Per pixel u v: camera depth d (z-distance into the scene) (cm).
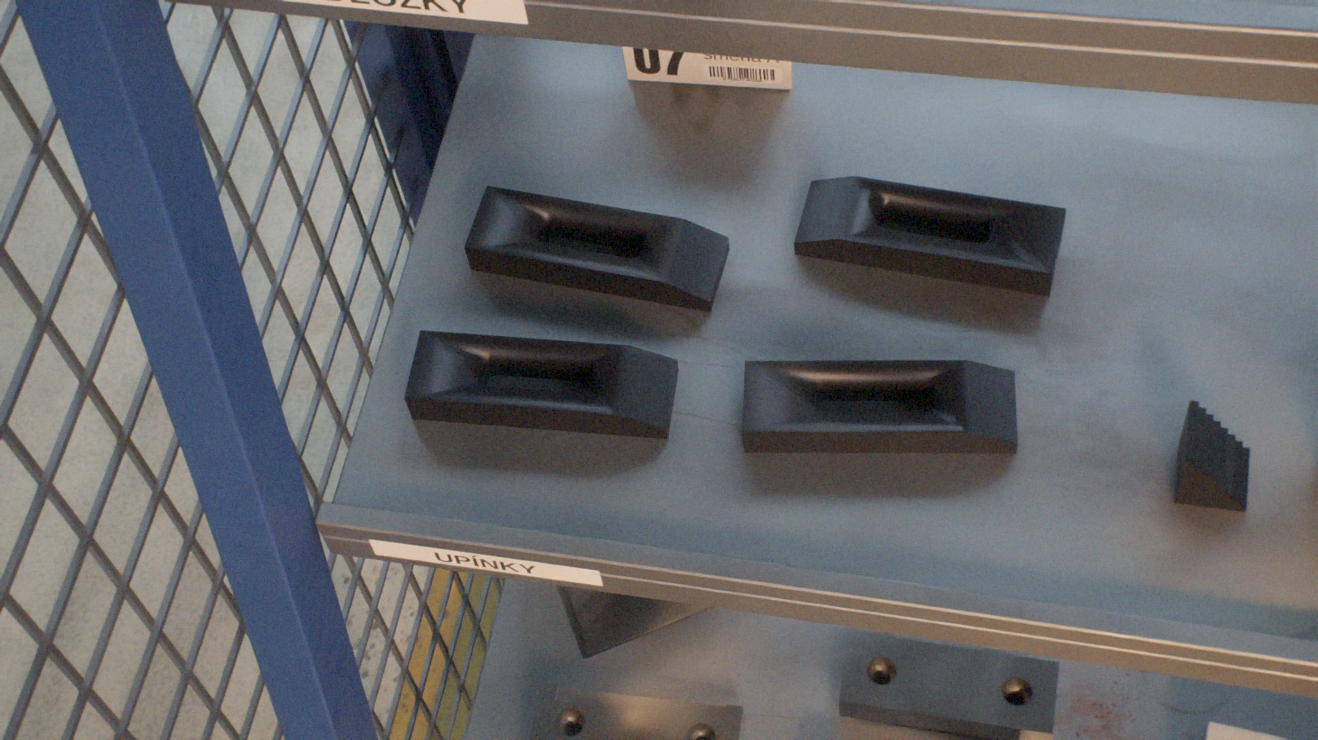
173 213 75.3
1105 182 100.6
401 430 97.4
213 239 79.1
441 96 125.6
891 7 64.7
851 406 95.6
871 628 91.5
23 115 80.1
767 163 103.3
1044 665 121.4
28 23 69.0
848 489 93.3
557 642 128.0
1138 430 93.4
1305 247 97.5
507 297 100.7
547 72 107.8
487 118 106.6
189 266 77.2
